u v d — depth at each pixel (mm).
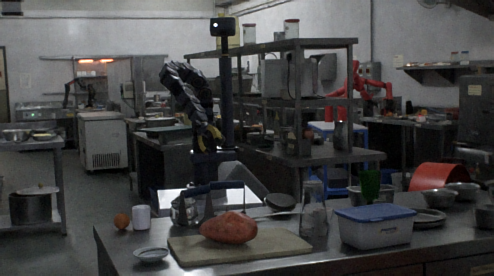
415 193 2423
